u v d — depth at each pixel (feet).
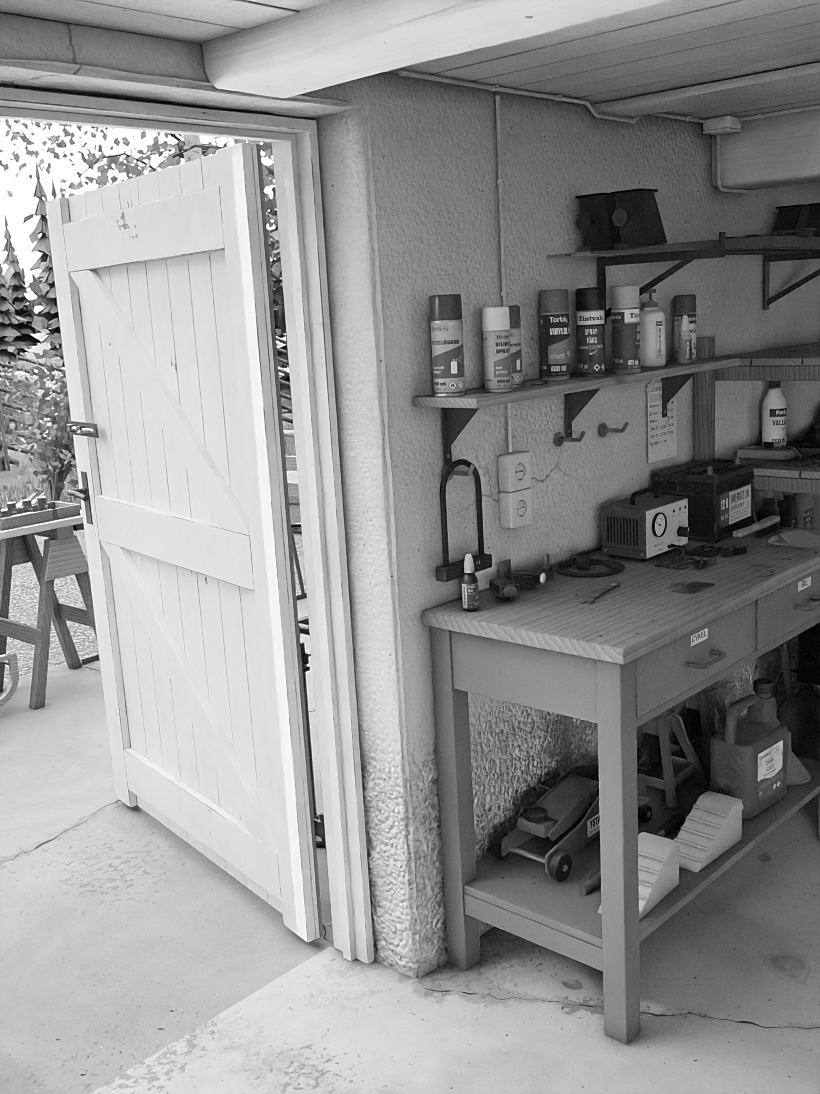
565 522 9.048
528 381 8.359
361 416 7.528
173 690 10.105
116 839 10.772
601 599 7.852
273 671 8.364
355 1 5.278
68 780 12.225
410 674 7.845
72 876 10.098
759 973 8.105
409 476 7.632
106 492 10.560
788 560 8.657
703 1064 7.189
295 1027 7.789
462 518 8.088
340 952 8.668
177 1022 7.919
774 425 11.078
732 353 10.847
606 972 7.402
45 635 14.522
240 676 8.990
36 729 13.831
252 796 9.092
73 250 9.996
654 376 8.739
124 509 10.085
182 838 10.534
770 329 11.371
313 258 7.425
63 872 10.182
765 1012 7.667
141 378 9.339
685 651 7.443
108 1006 8.149
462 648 7.742
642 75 7.673
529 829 8.334
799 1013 7.635
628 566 8.754
